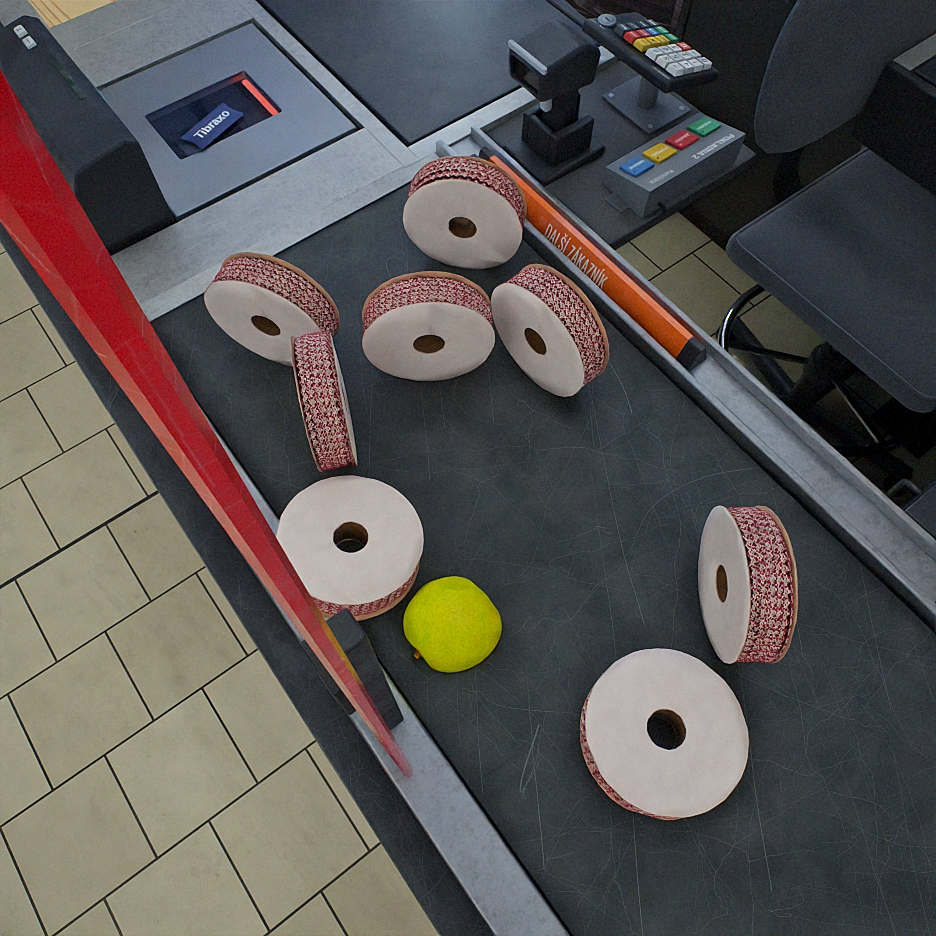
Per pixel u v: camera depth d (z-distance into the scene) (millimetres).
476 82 1110
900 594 761
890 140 1179
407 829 667
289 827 1418
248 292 786
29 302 1974
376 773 688
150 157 1047
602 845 665
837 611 757
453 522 803
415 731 690
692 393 863
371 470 831
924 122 1122
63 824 1423
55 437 1794
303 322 803
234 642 1573
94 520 1698
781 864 658
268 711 1511
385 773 687
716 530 711
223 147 1054
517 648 743
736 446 841
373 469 832
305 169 1034
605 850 664
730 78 1683
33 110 917
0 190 86
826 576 773
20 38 967
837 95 1134
